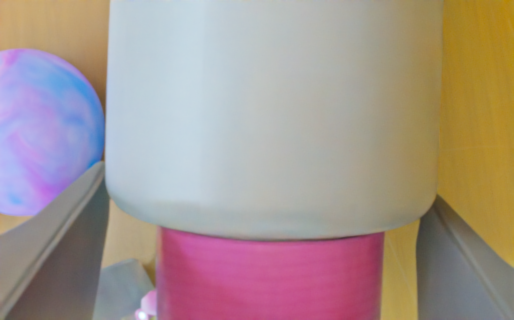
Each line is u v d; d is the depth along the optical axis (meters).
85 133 0.146
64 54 0.171
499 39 0.156
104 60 0.169
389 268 0.161
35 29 0.172
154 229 0.168
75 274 0.113
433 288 0.127
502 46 0.156
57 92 0.143
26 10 0.172
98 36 0.170
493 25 0.156
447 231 0.123
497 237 0.157
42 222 0.106
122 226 0.169
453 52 0.158
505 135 0.156
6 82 0.139
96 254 0.126
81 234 0.115
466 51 0.157
